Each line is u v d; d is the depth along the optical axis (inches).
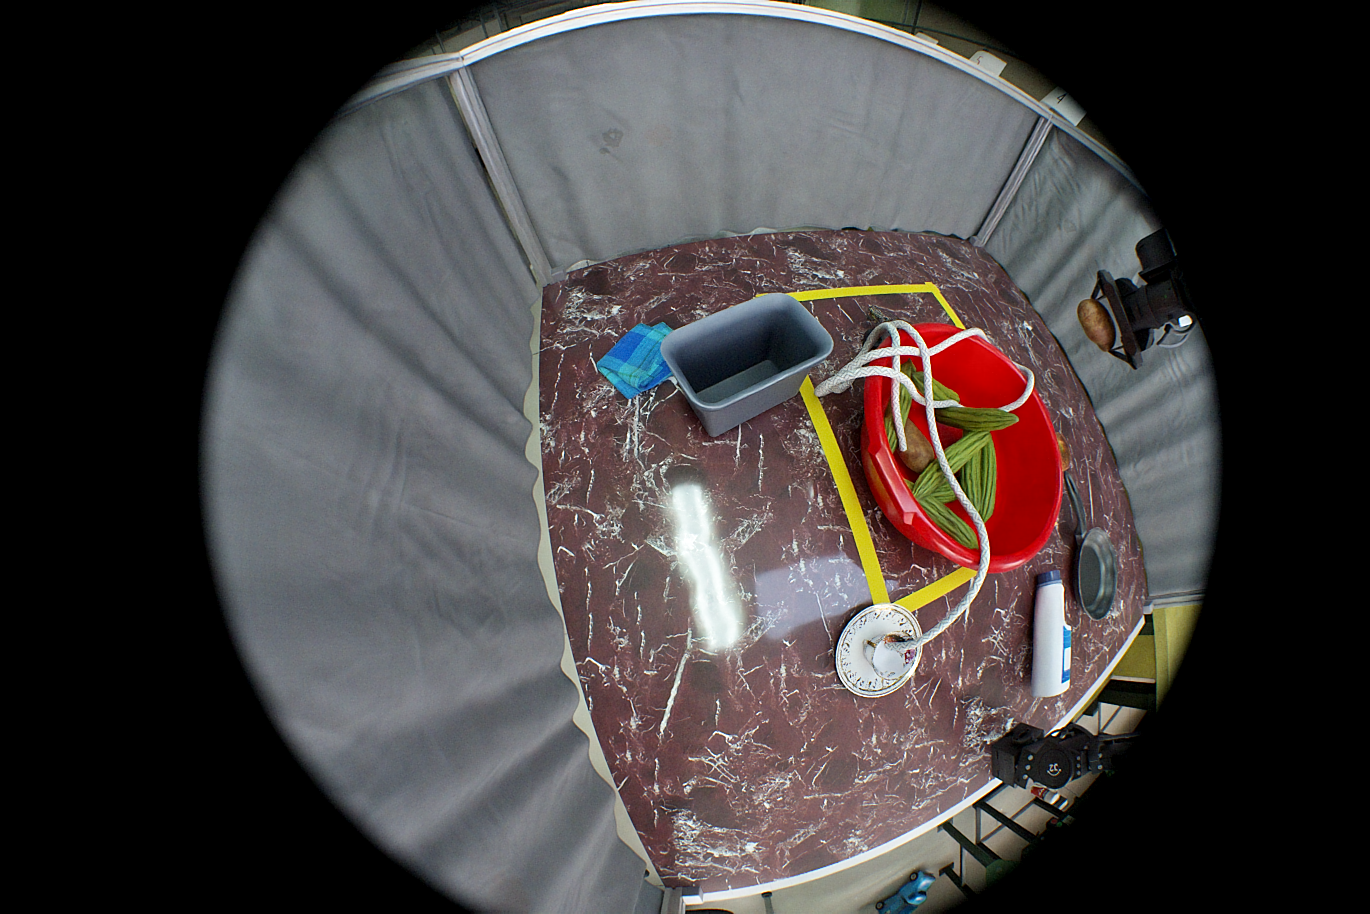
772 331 19.98
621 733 14.72
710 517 19.08
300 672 2.58
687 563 18.21
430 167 9.13
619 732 14.74
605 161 18.47
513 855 4.98
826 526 18.75
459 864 3.04
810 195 25.38
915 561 17.80
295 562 3.64
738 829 12.14
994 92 11.11
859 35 9.49
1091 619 14.61
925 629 16.30
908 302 25.12
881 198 25.95
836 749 14.04
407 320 9.41
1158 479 13.94
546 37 7.83
